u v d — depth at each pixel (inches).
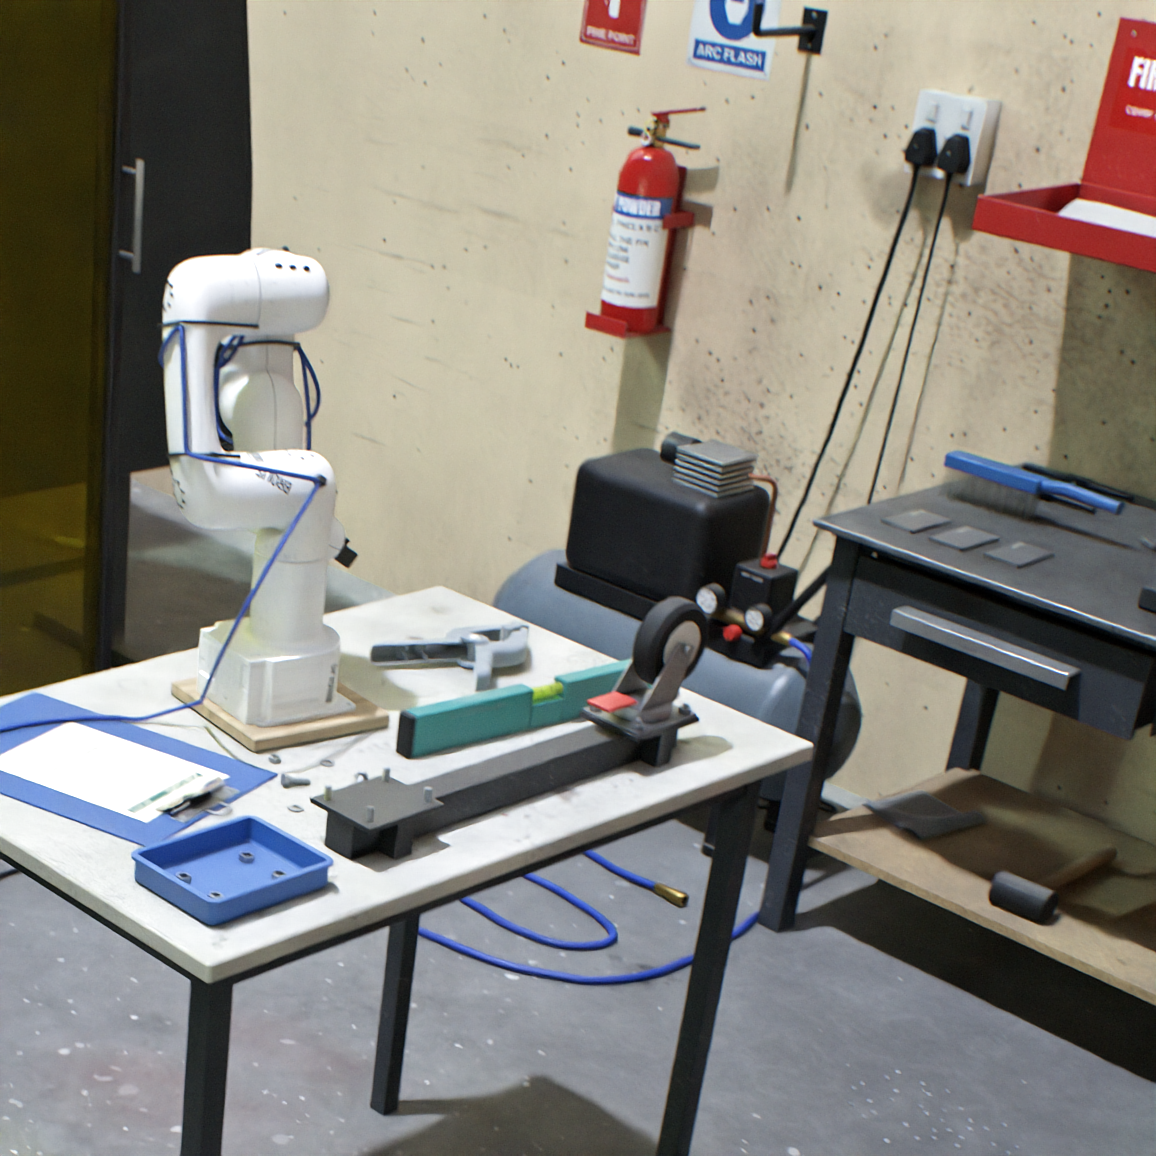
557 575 164.91
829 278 160.68
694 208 167.45
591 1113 130.78
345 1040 135.97
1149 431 146.37
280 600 96.71
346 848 88.58
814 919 153.72
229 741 97.77
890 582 136.60
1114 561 134.78
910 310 156.65
